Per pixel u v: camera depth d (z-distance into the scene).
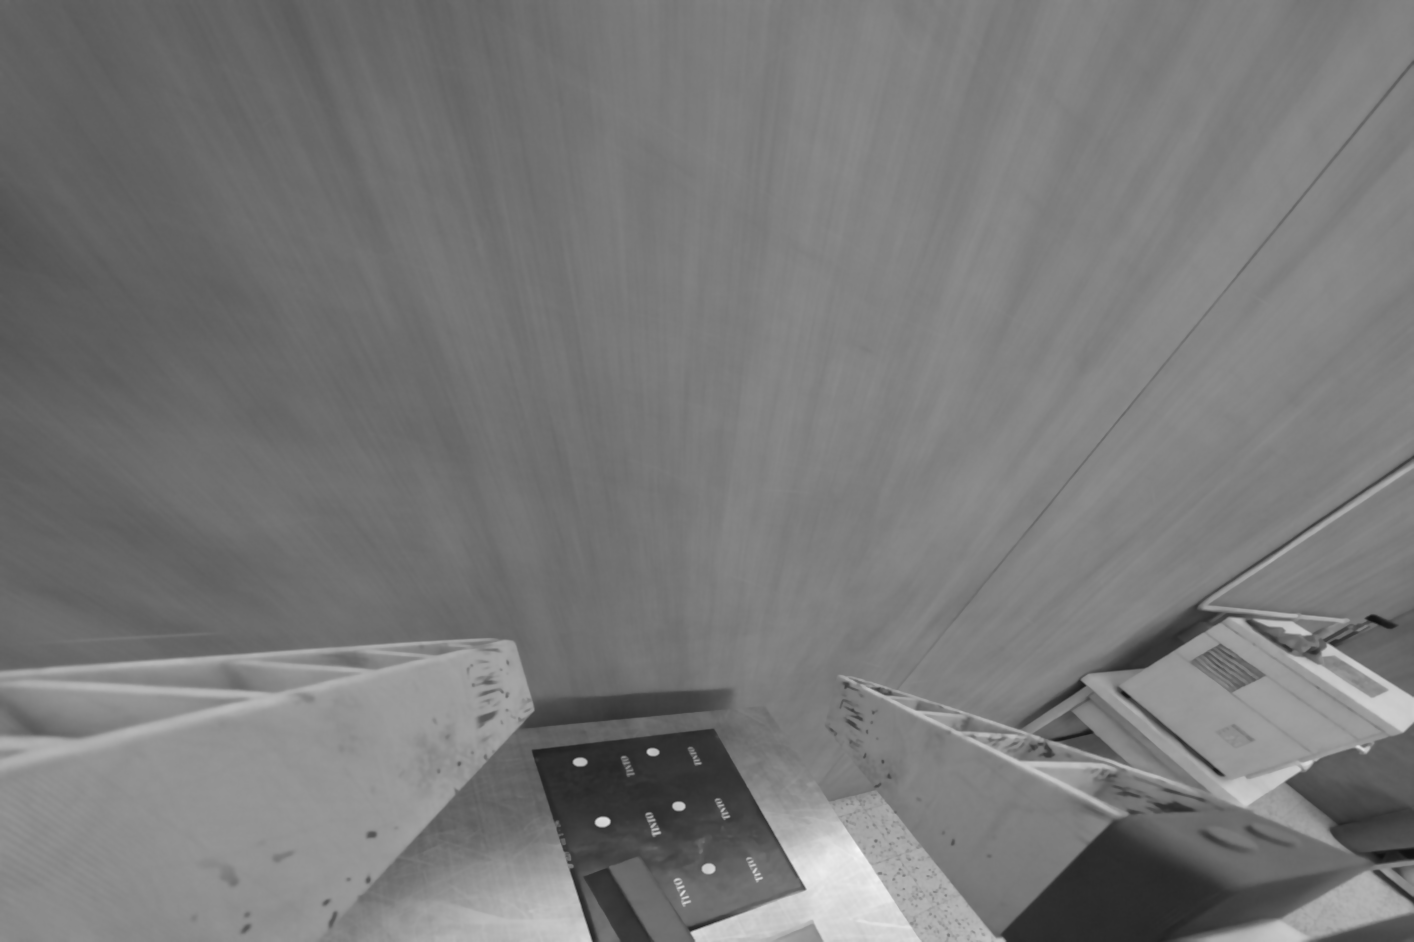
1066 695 1.498
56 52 0.144
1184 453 0.539
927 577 0.586
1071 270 0.310
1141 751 1.332
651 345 0.266
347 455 0.263
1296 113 0.274
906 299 0.291
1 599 0.267
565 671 0.503
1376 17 0.248
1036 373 0.372
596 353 0.261
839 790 1.599
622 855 0.424
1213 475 0.605
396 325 0.223
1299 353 0.457
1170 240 0.315
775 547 0.446
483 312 0.230
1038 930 0.050
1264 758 1.064
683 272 0.243
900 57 0.204
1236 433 0.540
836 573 0.514
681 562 0.421
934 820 0.071
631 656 0.520
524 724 0.567
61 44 0.144
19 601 0.271
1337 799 3.200
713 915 0.417
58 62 0.146
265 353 0.217
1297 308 0.406
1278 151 0.289
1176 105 0.251
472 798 0.411
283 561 0.302
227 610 0.318
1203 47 0.235
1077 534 0.619
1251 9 0.228
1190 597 1.032
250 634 0.339
